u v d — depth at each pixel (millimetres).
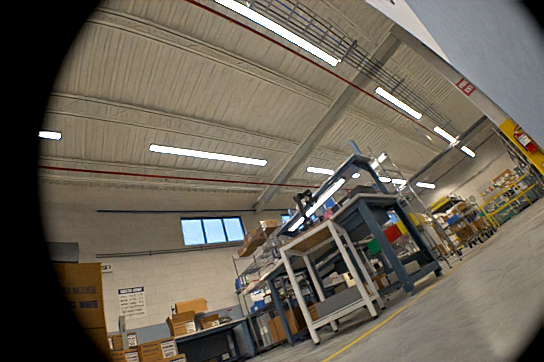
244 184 7598
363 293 1538
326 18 4441
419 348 445
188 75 4204
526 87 749
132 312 4143
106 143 4494
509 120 3043
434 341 437
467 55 1101
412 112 6434
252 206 7813
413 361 389
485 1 492
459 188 12693
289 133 6622
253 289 3964
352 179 10642
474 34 768
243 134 5969
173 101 4511
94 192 5071
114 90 3813
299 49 4746
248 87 4946
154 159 5398
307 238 1968
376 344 696
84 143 4222
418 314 835
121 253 4668
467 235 4293
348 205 2150
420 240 2361
